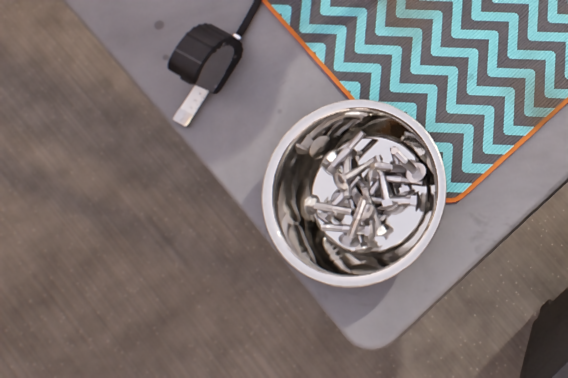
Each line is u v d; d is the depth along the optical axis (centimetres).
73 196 164.3
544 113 86.8
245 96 89.6
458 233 85.0
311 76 89.7
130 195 163.7
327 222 82.7
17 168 166.2
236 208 161.9
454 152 86.5
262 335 156.3
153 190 163.6
